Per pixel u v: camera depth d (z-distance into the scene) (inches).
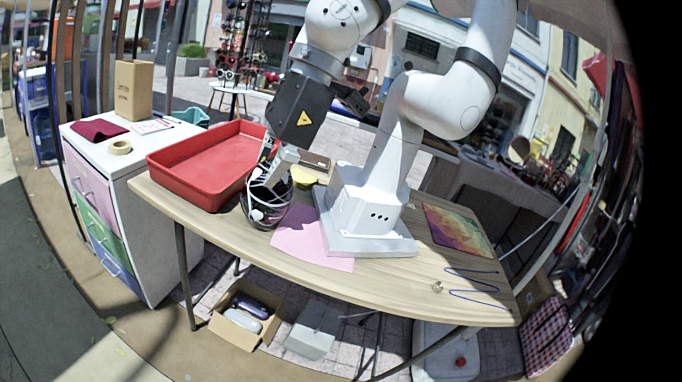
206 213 14.33
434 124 9.02
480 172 33.80
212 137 23.37
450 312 8.54
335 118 41.60
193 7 42.24
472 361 15.60
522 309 21.44
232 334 24.88
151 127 25.69
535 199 27.79
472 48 6.71
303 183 19.71
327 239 13.30
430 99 8.95
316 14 8.22
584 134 85.64
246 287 33.41
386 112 12.96
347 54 10.46
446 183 42.04
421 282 11.07
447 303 9.23
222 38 54.42
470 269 11.84
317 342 23.23
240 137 27.37
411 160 12.69
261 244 12.88
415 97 10.12
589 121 74.32
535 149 127.27
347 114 41.40
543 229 30.54
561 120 109.38
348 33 8.30
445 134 8.73
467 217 19.20
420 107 9.75
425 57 173.56
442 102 8.24
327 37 8.62
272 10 217.39
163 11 74.49
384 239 13.83
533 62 115.76
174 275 30.43
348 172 15.86
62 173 26.04
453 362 17.03
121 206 18.19
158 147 22.19
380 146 13.27
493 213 50.19
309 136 10.84
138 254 21.71
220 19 242.31
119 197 17.75
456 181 37.38
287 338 24.64
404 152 12.35
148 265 23.82
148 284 24.37
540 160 136.18
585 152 88.25
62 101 24.50
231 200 16.23
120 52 32.08
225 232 13.17
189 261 34.07
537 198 27.45
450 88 7.82
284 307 30.96
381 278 11.43
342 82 214.93
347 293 10.32
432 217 18.27
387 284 10.99
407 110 11.19
